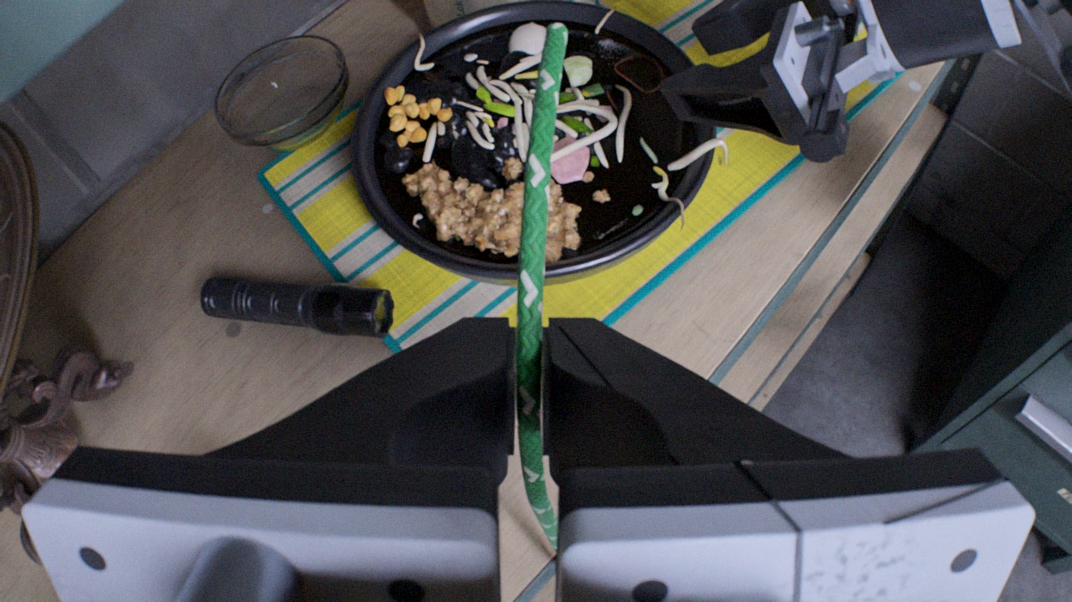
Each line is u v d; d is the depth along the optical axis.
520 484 0.381
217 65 0.533
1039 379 0.835
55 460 0.376
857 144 0.465
